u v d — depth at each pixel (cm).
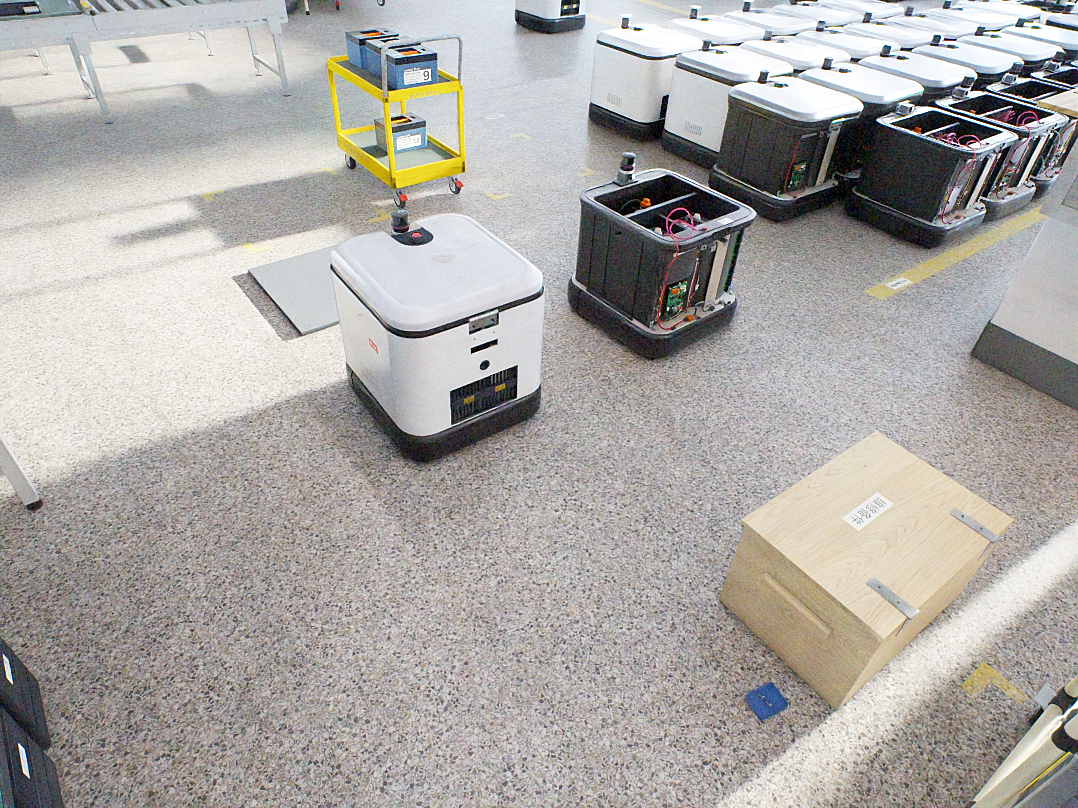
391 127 379.9
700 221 284.2
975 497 188.4
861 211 389.5
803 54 439.5
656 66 443.0
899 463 197.2
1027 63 470.4
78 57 478.7
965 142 380.7
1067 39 506.9
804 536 175.5
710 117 423.8
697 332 287.7
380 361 218.5
